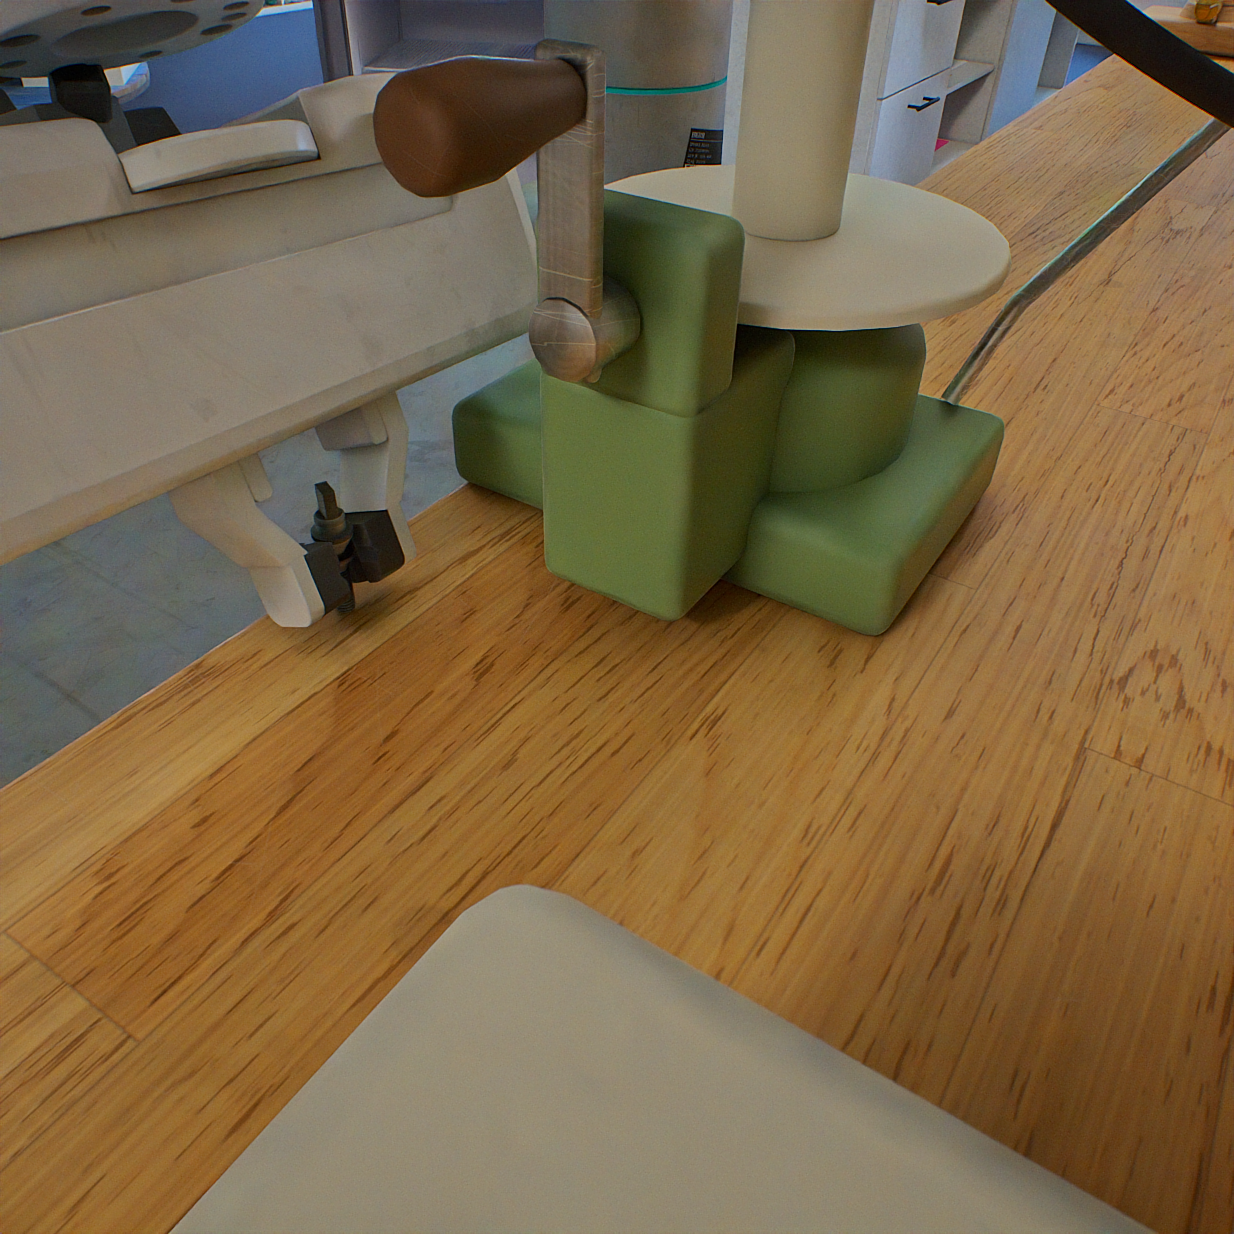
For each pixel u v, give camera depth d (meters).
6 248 0.192
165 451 0.215
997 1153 0.074
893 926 0.209
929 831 0.228
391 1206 0.068
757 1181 0.070
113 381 0.206
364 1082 0.075
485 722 0.252
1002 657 0.276
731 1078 0.076
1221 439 0.377
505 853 0.221
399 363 0.268
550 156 0.189
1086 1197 0.072
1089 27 0.151
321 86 0.245
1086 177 0.649
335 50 2.425
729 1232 0.068
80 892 0.210
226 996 0.193
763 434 0.264
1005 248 0.270
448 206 0.286
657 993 0.082
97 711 0.369
